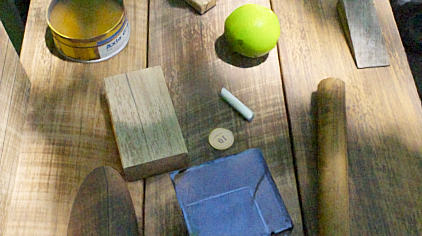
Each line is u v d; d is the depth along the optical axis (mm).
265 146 530
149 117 510
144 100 520
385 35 612
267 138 535
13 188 499
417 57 1390
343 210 452
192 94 564
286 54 595
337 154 485
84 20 579
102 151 525
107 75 577
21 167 515
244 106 545
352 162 521
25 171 513
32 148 526
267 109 554
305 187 506
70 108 553
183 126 542
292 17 626
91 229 431
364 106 558
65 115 548
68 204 494
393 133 540
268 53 595
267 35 549
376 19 604
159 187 505
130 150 490
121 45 591
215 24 618
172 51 596
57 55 591
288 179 511
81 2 593
